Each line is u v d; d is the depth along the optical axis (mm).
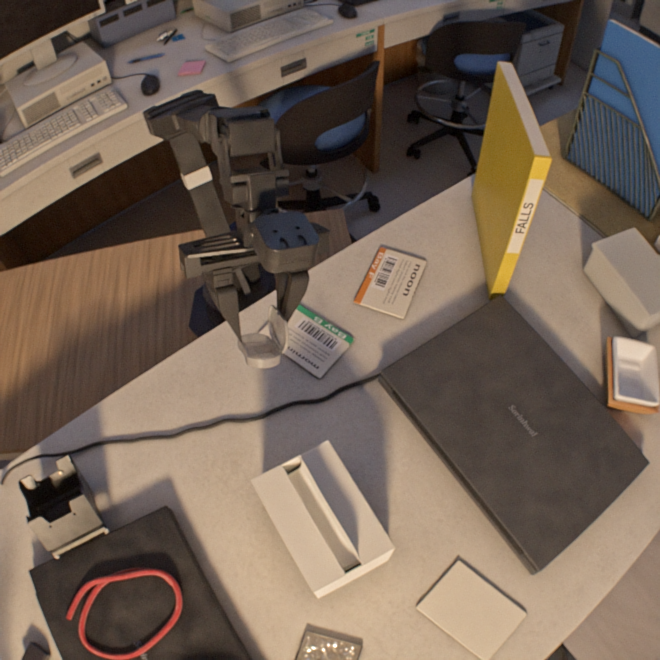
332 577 552
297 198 2297
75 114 1409
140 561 635
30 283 1103
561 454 698
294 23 1639
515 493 673
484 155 891
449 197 1016
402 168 2391
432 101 2706
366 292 889
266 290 959
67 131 1358
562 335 838
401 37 1837
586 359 812
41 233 2066
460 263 925
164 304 1053
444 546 667
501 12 2044
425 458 737
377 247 949
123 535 655
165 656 564
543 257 930
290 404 784
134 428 773
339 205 2265
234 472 735
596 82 887
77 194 2066
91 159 1421
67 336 1019
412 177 2355
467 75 1923
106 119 1403
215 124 480
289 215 452
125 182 2198
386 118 2615
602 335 835
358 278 912
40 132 1361
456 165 2400
